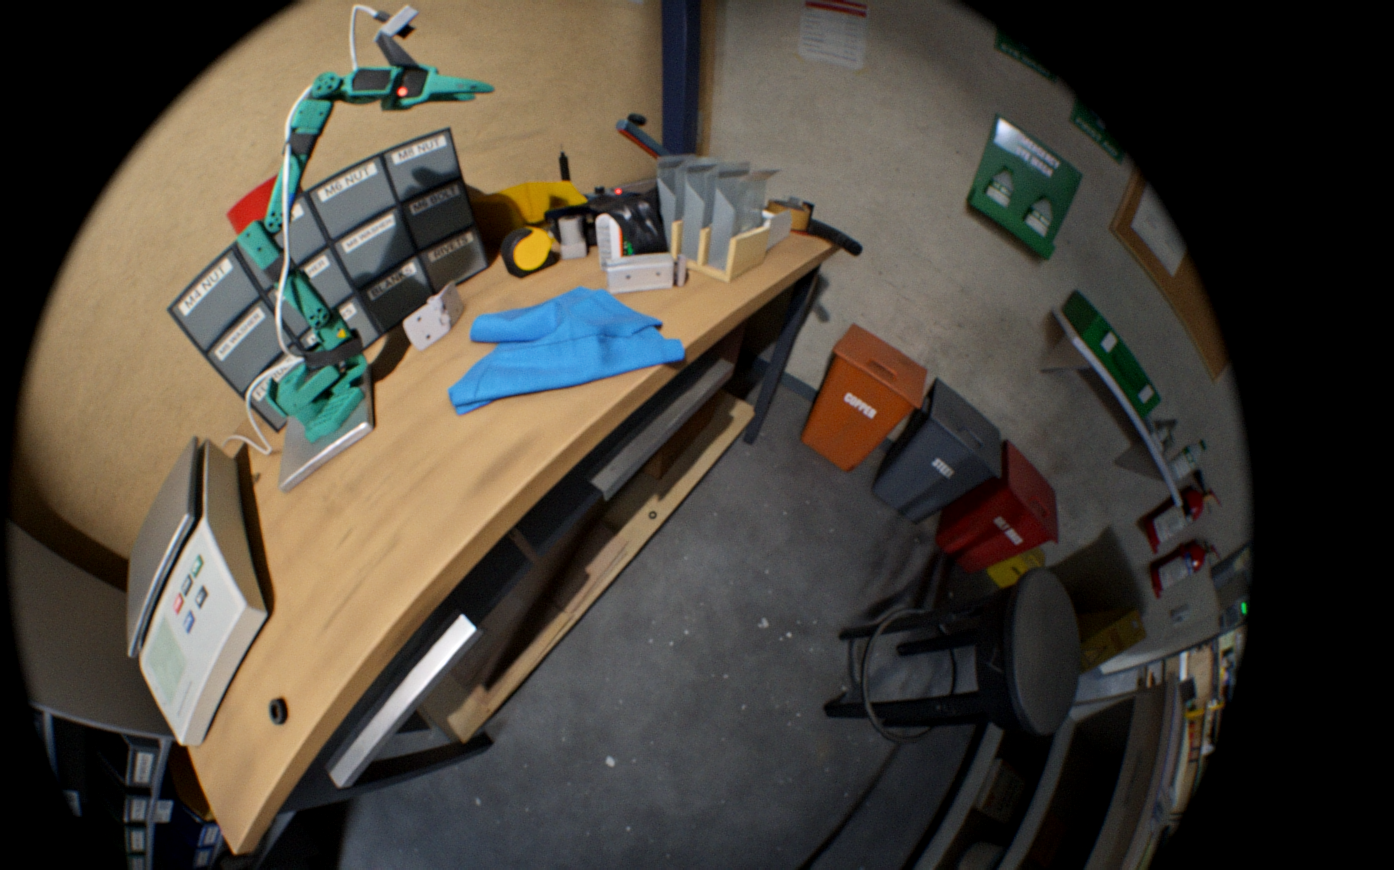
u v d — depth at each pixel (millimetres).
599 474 417
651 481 1118
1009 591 414
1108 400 349
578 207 386
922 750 837
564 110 426
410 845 756
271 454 324
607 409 311
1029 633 330
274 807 162
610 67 357
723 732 951
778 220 440
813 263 506
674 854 782
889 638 1032
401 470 292
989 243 437
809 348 1288
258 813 140
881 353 948
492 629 916
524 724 976
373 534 265
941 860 541
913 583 1110
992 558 941
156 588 139
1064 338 402
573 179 618
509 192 498
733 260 381
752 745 927
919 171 427
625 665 1053
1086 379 402
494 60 225
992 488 837
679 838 807
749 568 1171
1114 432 370
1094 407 417
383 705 304
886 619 813
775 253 477
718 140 738
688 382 480
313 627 228
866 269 845
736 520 1248
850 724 922
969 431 766
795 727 939
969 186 344
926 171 411
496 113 349
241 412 380
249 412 238
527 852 785
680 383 469
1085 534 644
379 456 302
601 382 325
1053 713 257
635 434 441
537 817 843
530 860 772
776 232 466
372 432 318
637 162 686
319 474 299
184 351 209
